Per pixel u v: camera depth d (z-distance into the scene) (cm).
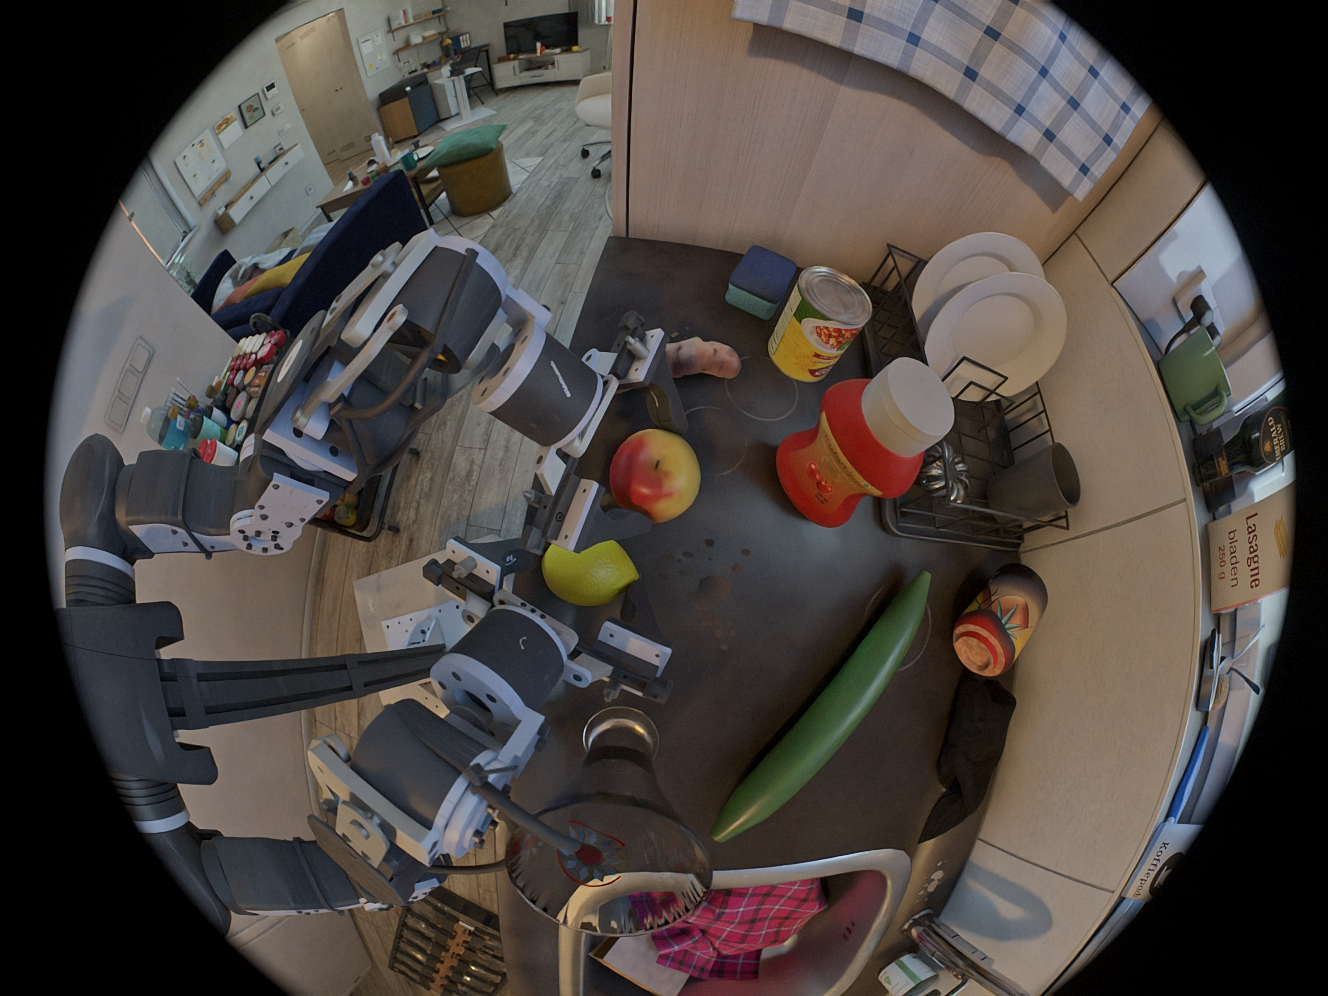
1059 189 16.8
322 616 105.5
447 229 162.9
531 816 9.6
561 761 27.1
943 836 25.5
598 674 20.4
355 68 93.1
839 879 32.6
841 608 32.7
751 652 31.1
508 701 14.7
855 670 28.0
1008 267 26.8
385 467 19.3
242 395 54.4
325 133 168.9
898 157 24.9
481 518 122.8
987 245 25.1
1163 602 12.6
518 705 15.2
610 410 36.1
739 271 38.3
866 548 34.5
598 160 174.1
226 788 34.2
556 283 153.2
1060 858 10.7
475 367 19.3
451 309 13.5
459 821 8.9
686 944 27.1
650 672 20.9
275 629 83.2
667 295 40.8
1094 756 14.8
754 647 31.2
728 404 37.3
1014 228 26.0
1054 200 18.6
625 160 32.2
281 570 89.2
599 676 20.6
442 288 13.4
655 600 31.7
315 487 17.1
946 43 7.9
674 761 28.0
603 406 22.1
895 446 19.6
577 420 20.6
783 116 24.3
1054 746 21.1
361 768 8.8
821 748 25.0
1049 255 26.2
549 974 17.5
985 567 35.1
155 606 8.4
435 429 130.1
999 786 26.3
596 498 22.6
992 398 36.7
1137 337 15.5
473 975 51.4
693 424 36.4
